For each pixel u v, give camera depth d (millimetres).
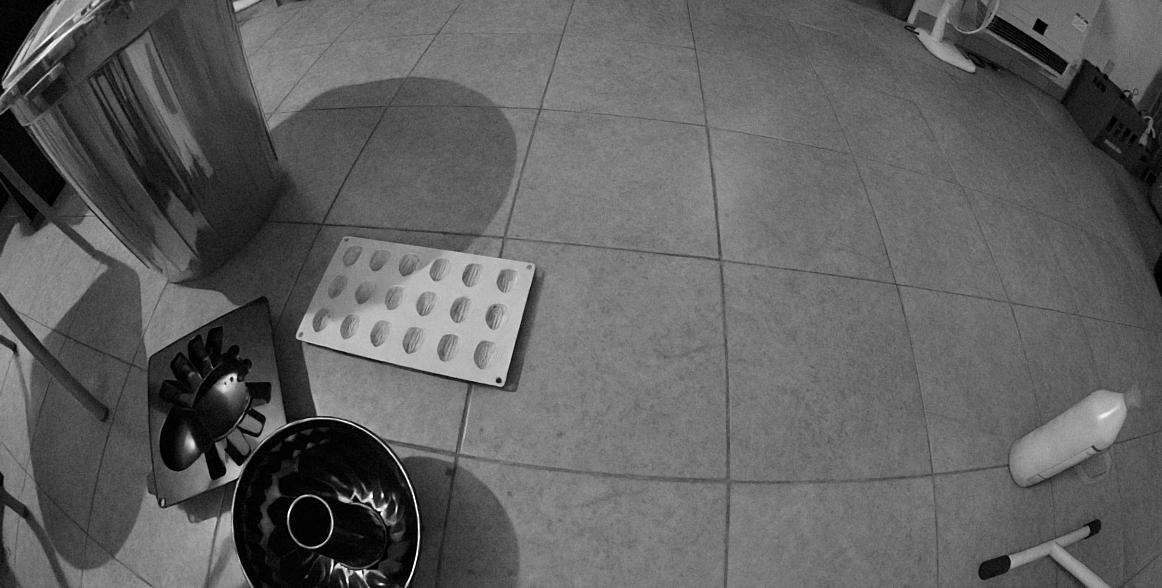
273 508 420
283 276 638
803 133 866
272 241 674
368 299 619
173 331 573
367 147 794
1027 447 468
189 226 543
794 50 1070
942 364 598
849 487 505
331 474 481
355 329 592
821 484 509
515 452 525
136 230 481
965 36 1327
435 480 501
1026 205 838
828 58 1071
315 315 587
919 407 561
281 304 612
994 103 1122
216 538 423
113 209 430
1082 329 643
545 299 635
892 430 544
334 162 773
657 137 824
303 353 574
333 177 752
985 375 588
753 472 519
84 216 713
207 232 578
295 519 374
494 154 784
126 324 569
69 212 722
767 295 653
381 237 683
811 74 1007
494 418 546
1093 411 347
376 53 987
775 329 624
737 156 810
